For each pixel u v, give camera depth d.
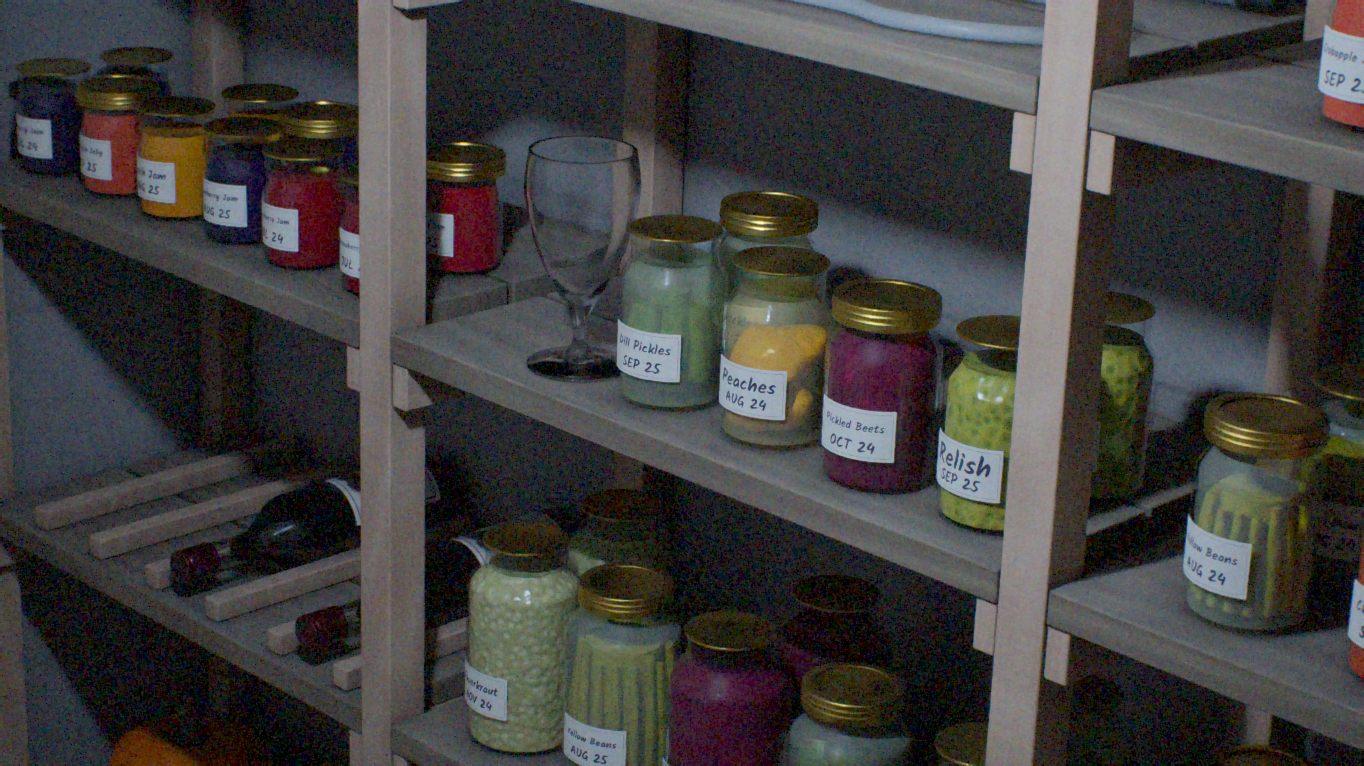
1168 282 1.996
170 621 2.462
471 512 2.647
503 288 2.268
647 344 1.969
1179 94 1.599
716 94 2.286
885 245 2.187
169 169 2.382
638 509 2.252
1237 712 1.983
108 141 2.444
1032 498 1.702
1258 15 1.825
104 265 2.744
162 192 2.390
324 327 2.198
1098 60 1.602
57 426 2.754
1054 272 1.651
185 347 2.843
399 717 2.257
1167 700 2.080
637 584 2.108
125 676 2.901
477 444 2.617
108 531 2.561
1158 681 2.082
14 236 2.660
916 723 2.276
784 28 1.767
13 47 2.604
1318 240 1.848
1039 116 1.634
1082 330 1.663
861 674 1.969
